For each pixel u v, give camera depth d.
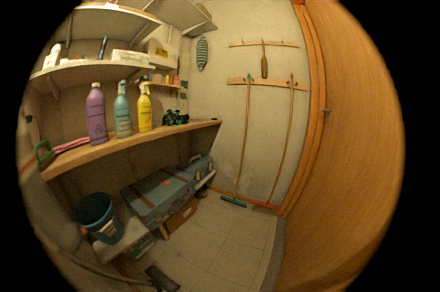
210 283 0.357
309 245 0.276
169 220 0.692
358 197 0.113
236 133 0.979
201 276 0.408
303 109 0.628
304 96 0.592
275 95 0.714
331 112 0.387
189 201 0.885
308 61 0.434
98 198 0.402
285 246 0.525
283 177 0.855
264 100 0.772
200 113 1.105
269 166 0.903
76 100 0.266
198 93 1.047
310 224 0.379
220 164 1.162
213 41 0.777
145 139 0.403
